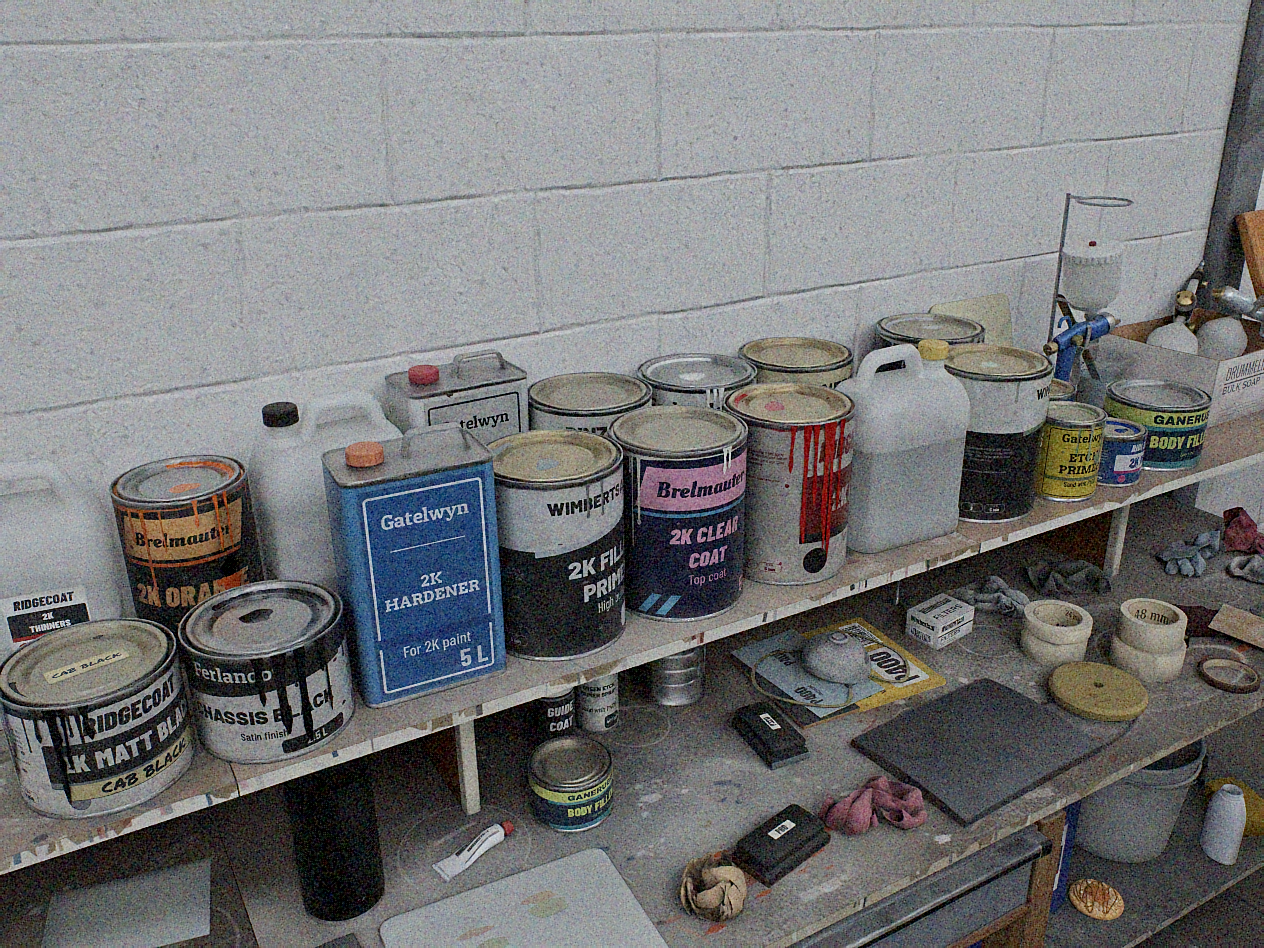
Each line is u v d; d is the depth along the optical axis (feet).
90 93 3.927
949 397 4.997
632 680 5.980
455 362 4.753
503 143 4.772
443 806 5.034
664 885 4.560
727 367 5.370
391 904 4.478
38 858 3.362
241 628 3.763
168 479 4.263
